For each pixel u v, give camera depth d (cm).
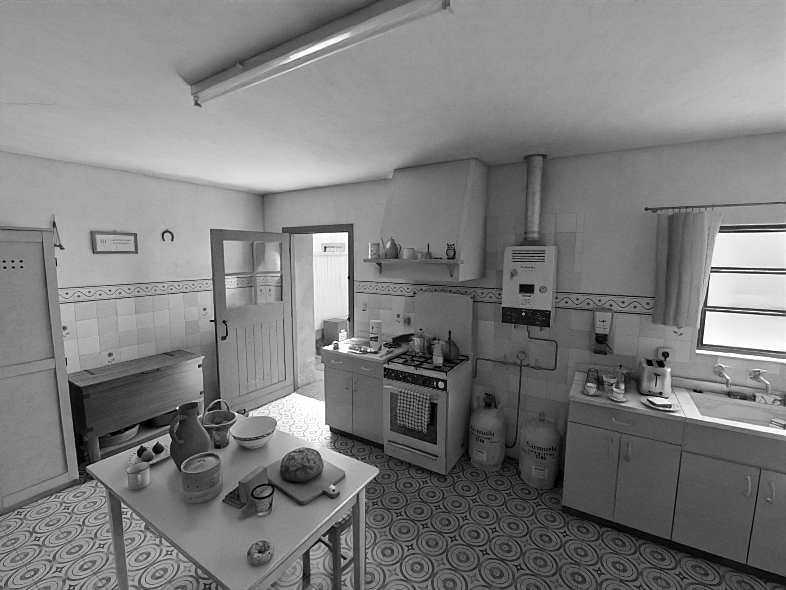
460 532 221.5
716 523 190.1
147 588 180.8
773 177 205.0
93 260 298.2
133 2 101.0
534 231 263.2
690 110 174.6
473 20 109.6
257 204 436.0
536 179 259.3
